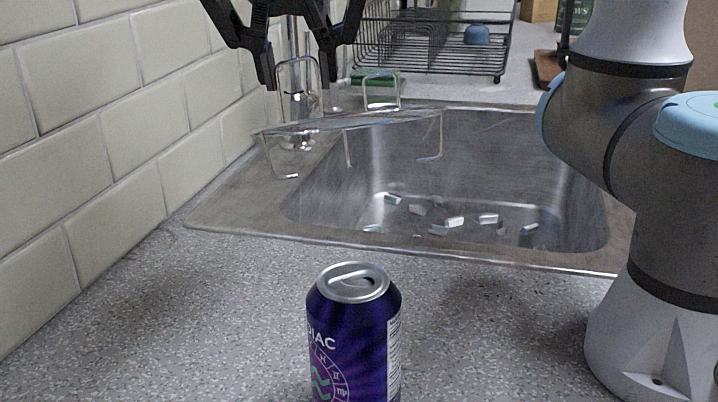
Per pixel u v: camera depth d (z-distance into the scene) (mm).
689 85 2116
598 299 552
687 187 378
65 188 539
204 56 752
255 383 464
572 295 558
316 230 673
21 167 489
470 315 534
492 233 1007
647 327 422
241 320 535
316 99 927
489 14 1730
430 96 1129
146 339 514
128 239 635
